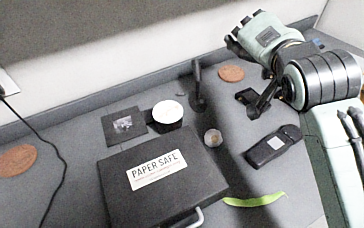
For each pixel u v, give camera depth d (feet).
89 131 2.095
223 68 2.637
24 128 2.022
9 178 1.787
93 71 2.041
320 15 3.273
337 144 0.764
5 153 1.920
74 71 1.948
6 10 1.440
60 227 1.512
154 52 2.242
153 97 2.386
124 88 2.296
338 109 0.782
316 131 0.814
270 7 2.635
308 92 0.798
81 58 1.900
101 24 1.792
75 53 1.845
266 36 1.221
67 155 1.917
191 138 1.730
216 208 1.557
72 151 1.944
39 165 1.859
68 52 1.810
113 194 1.442
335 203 0.798
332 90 0.787
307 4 2.946
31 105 1.960
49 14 1.567
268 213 1.519
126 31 1.940
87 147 1.967
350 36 3.024
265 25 1.261
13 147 2.001
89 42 1.842
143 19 1.944
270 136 1.849
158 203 1.390
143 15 1.919
